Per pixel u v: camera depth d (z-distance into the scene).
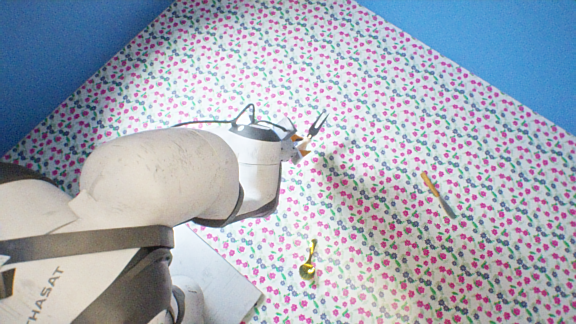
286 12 1.104
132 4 0.999
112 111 1.005
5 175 0.254
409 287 0.844
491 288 0.840
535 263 0.857
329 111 0.994
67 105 1.013
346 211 0.904
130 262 0.248
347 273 0.856
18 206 0.240
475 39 0.920
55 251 0.227
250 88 1.021
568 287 0.838
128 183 0.259
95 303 0.221
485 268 0.855
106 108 1.008
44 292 0.216
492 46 0.902
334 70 1.036
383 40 1.066
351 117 0.987
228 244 0.882
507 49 0.879
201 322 0.805
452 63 1.037
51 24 0.845
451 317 0.822
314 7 1.109
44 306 0.213
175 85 1.028
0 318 0.211
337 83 1.022
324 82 1.024
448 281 0.847
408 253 0.869
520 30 0.814
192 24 1.096
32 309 0.212
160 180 0.270
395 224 0.891
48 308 0.213
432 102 0.998
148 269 0.254
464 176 0.928
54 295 0.217
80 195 0.265
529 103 0.971
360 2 1.100
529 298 0.832
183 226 0.884
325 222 0.896
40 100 0.951
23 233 0.228
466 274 0.851
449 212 0.893
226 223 0.446
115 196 0.259
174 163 0.287
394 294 0.839
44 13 0.815
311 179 0.932
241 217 0.498
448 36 0.973
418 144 0.958
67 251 0.230
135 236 0.258
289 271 0.860
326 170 0.939
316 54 1.054
